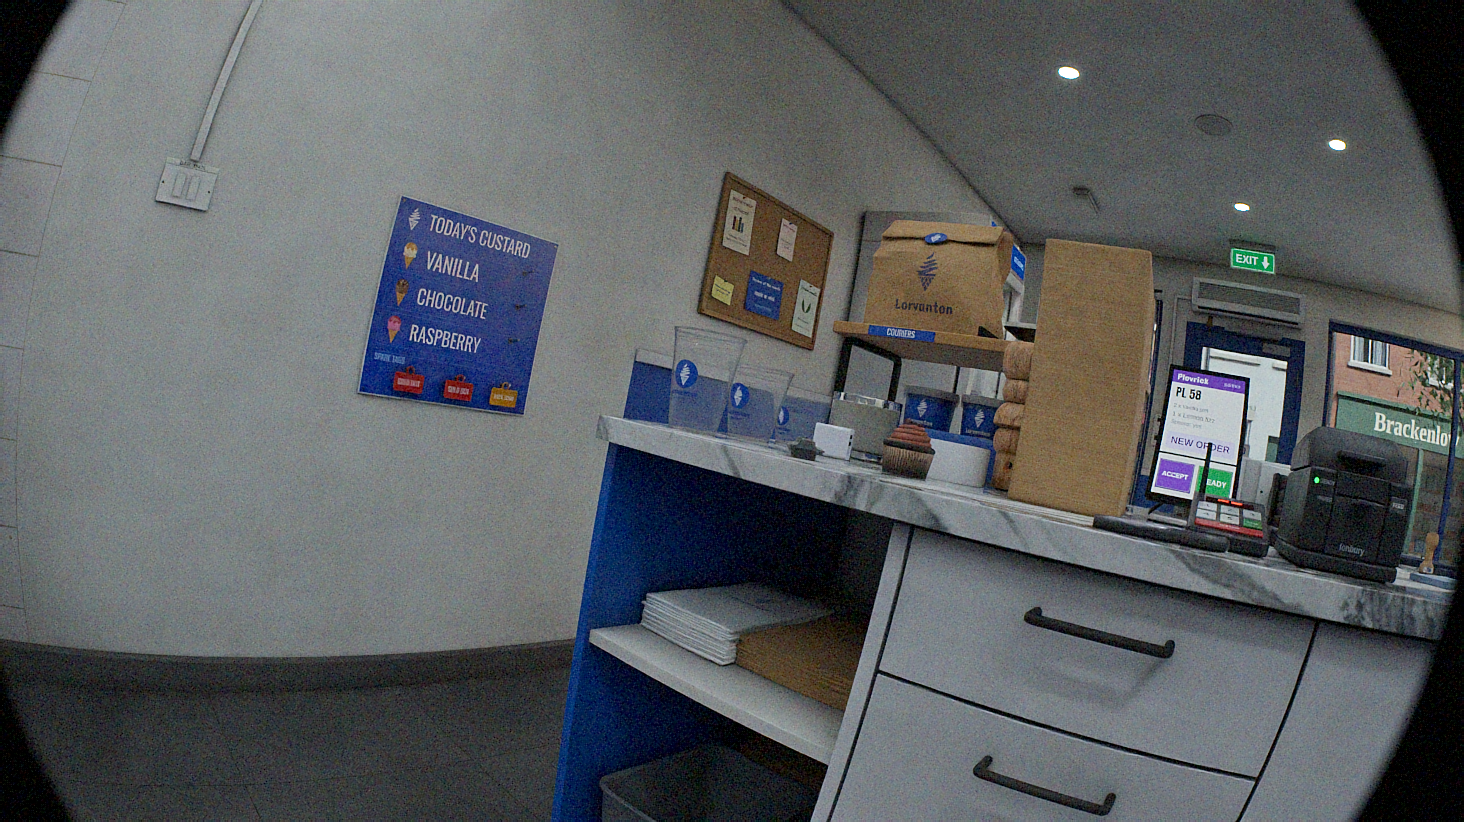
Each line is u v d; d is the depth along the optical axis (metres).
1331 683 0.338
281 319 1.390
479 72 1.649
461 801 1.276
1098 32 2.022
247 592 1.385
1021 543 0.531
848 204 3.040
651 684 0.998
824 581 1.324
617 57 1.977
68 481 0.992
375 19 1.383
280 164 1.307
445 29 1.538
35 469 0.916
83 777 0.716
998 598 0.558
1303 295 3.273
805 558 1.257
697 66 2.231
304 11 1.233
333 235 1.453
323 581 1.551
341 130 1.404
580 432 2.134
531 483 2.023
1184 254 3.967
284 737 1.256
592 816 0.943
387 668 1.701
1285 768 0.347
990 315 1.092
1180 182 2.972
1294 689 0.371
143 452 1.151
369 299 1.559
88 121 0.885
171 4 0.954
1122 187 3.338
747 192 2.510
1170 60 1.980
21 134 0.741
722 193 2.420
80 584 1.015
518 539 2.014
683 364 0.870
